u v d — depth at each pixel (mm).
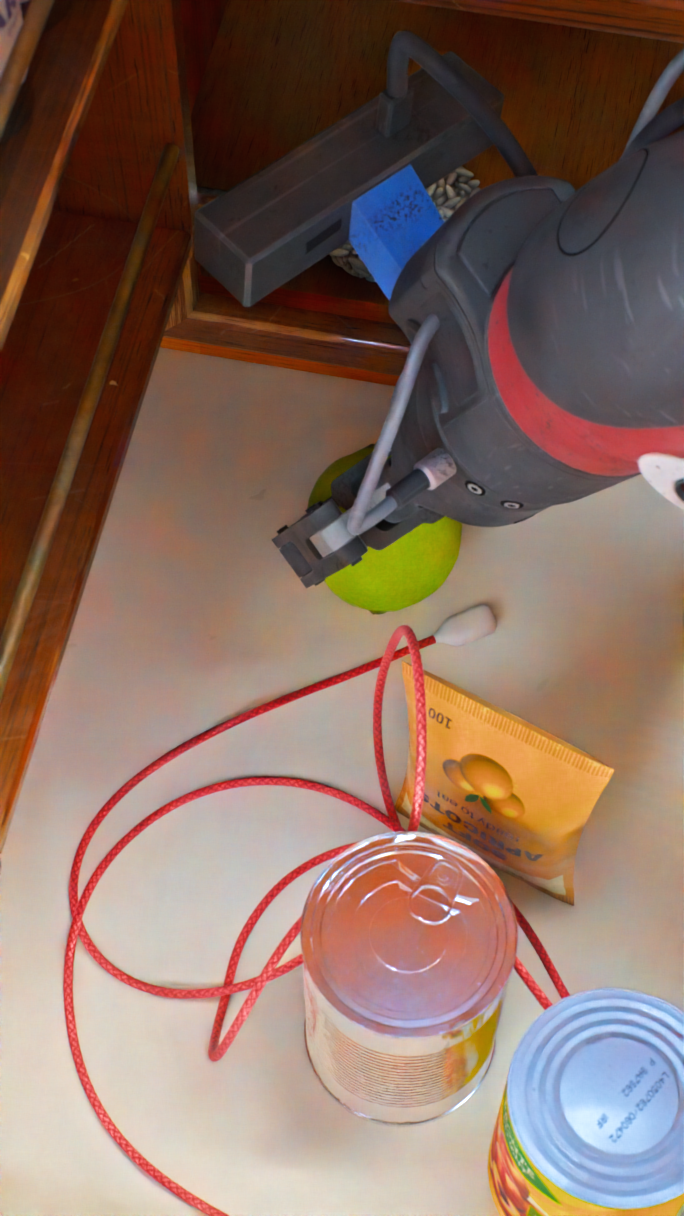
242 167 991
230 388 938
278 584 883
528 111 1011
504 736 711
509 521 729
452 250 639
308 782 830
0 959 794
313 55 1030
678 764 840
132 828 819
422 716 702
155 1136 758
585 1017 679
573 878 786
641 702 855
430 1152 756
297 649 867
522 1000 787
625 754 842
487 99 712
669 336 540
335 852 813
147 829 823
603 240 555
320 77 1022
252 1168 752
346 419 929
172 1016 782
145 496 906
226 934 800
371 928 688
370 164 693
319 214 681
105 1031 779
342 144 696
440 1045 680
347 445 922
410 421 710
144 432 924
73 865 810
